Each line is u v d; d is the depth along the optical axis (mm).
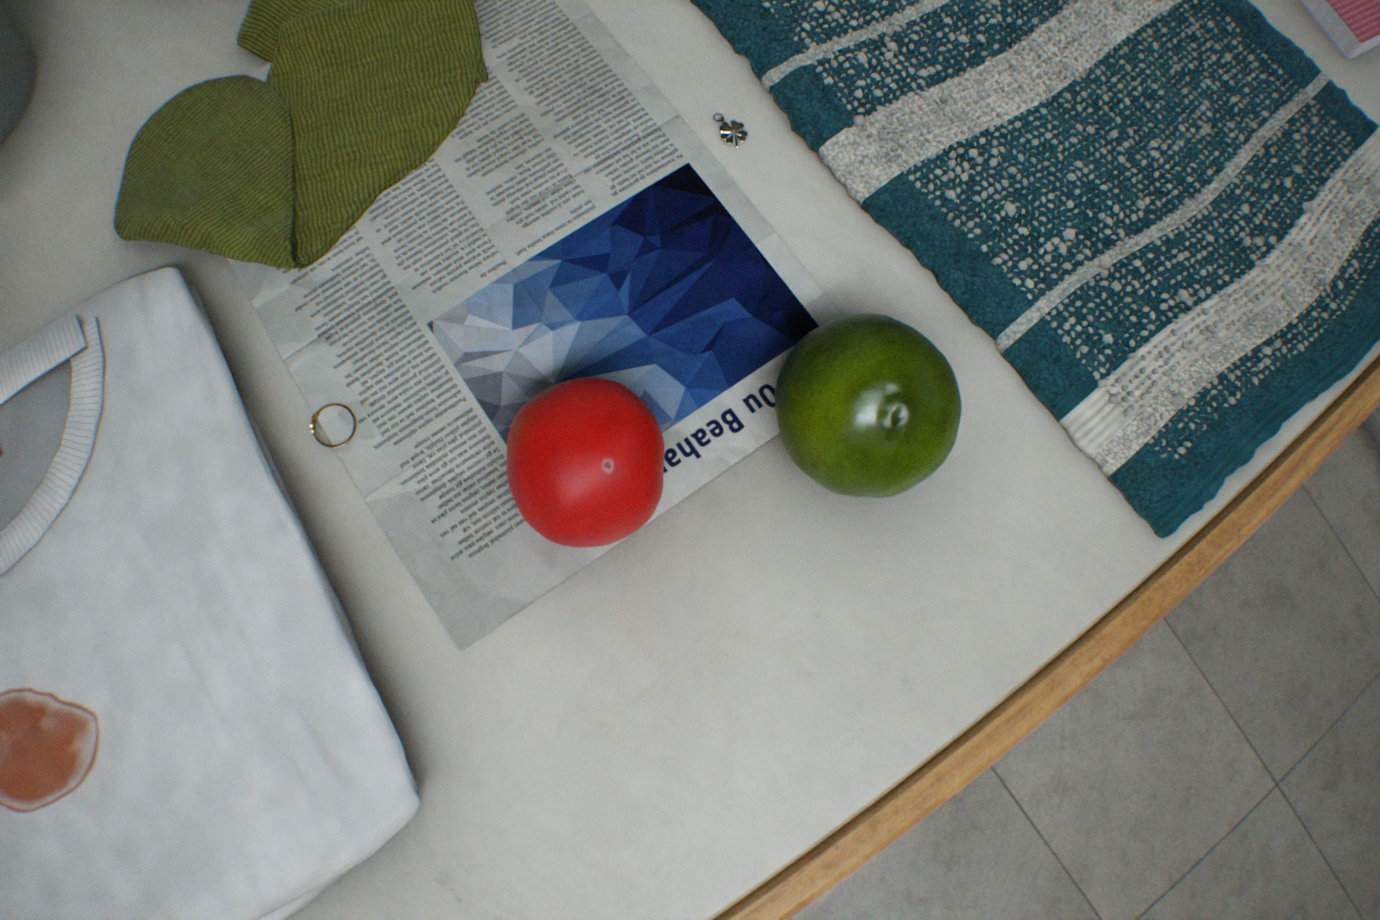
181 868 378
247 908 376
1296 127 525
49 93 506
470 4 507
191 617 405
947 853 1282
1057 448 472
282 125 494
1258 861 1285
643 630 443
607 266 486
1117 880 1276
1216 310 489
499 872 413
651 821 422
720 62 520
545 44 519
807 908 1258
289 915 396
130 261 480
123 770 387
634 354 475
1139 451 467
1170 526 457
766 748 432
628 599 447
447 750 426
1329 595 1392
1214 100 527
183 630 403
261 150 490
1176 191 507
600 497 396
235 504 420
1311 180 515
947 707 439
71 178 491
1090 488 468
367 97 500
